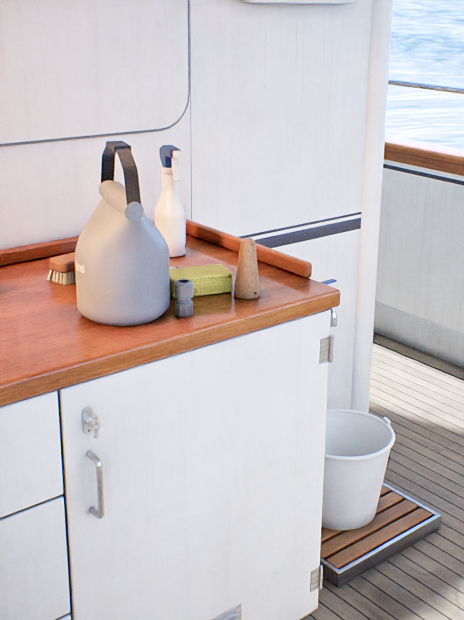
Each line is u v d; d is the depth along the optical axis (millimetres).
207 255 2002
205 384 1631
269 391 1751
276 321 1698
